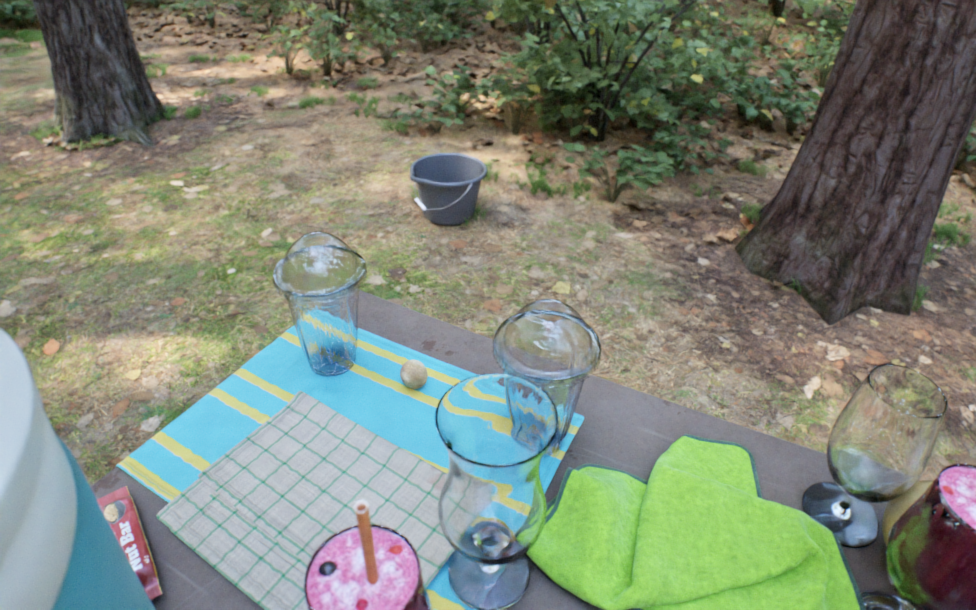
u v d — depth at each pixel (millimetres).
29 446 200
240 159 3268
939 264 2641
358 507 273
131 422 1628
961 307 2343
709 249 2667
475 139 3629
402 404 645
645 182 2669
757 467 589
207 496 523
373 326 760
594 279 2414
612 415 648
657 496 532
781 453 605
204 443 577
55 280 2189
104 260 2335
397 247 2552
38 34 5751
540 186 3117
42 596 198
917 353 2073
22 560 189
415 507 528
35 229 2514
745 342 2103
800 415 1795
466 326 2115
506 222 2791
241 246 2490
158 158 3241
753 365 1997
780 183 3354
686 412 655
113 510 482
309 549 484
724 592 469
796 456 602
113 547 267
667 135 3332
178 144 3426
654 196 3106
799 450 609
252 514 508
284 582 458
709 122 3552
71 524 226
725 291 2380
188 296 2166
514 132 3758
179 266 2333
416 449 593
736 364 2000
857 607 456
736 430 633
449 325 771
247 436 587
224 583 456
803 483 572
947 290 2453
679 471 551
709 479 549
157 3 7016
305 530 499
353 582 309
